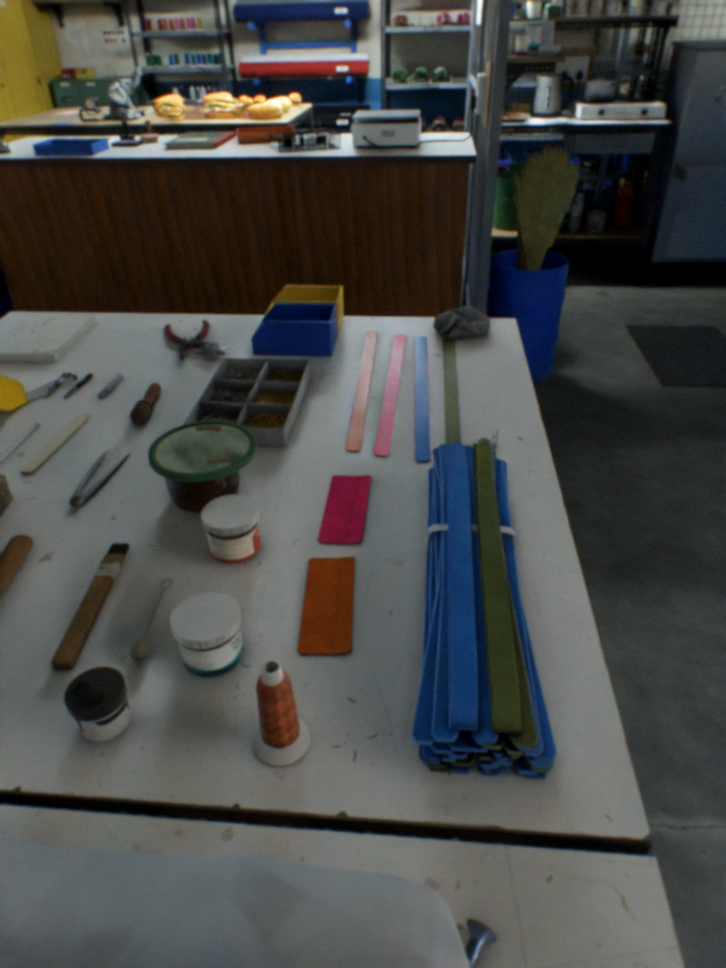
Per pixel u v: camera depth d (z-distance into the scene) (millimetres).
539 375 2935
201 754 640
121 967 309
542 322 2789
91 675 658
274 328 1366
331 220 2647
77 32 6003
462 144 2644
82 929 325
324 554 876
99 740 650
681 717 1544
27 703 692
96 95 5910
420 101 6070
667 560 1987
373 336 1467
